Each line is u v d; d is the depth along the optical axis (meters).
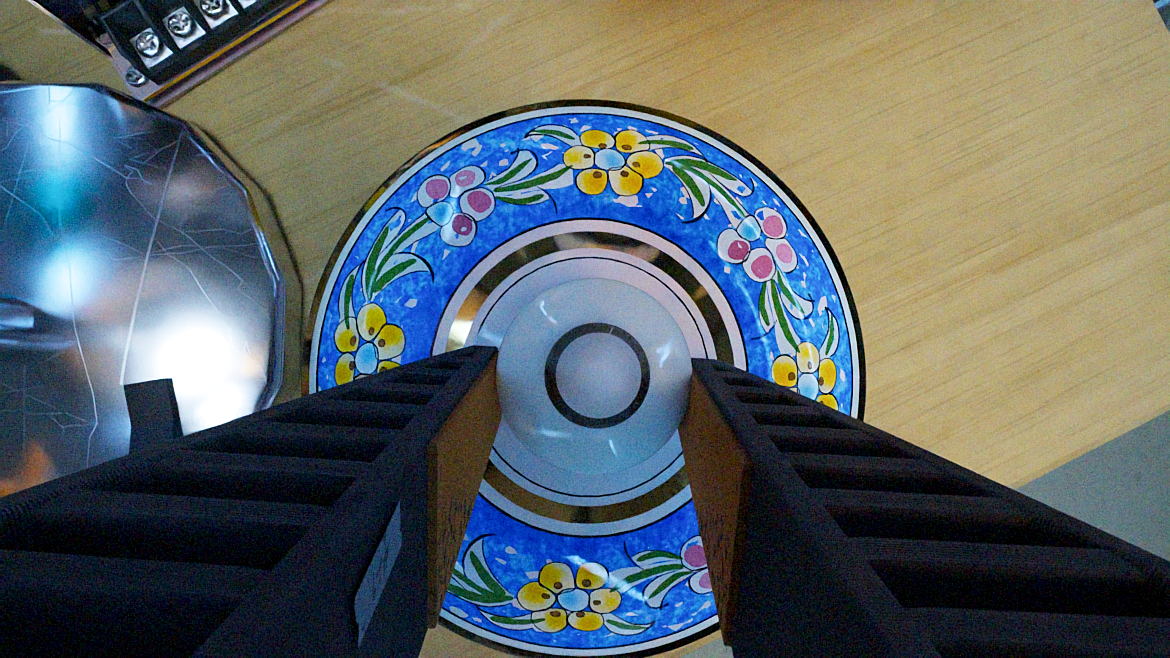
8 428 0.182
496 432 0.128
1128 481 1.083
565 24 0.212
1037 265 0.213
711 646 1.051
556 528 0.139
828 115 0.213
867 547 0.056
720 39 0.214
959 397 0.210
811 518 0.060
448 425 0.085
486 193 0.145
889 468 0.076
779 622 0.064
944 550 0.056
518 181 0.145
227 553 0.055
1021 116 0.215
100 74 0.207
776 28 0.214
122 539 0.055
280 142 0.208
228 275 0.190
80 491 0.058
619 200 0.144
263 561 0.055
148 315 0.185
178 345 0.186
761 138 0.212
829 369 0.148
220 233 0.190
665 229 0.143
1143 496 1.083
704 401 0.106
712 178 0.149
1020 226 0.213
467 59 0.211
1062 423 0.211
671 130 0.154
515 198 0.144
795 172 0.212
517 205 0.144
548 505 0.139
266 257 0.192
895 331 0.210
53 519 0.055
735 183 0.150
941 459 0.079
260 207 0.196
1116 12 0.218
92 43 0.193
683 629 0.148
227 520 0.055
